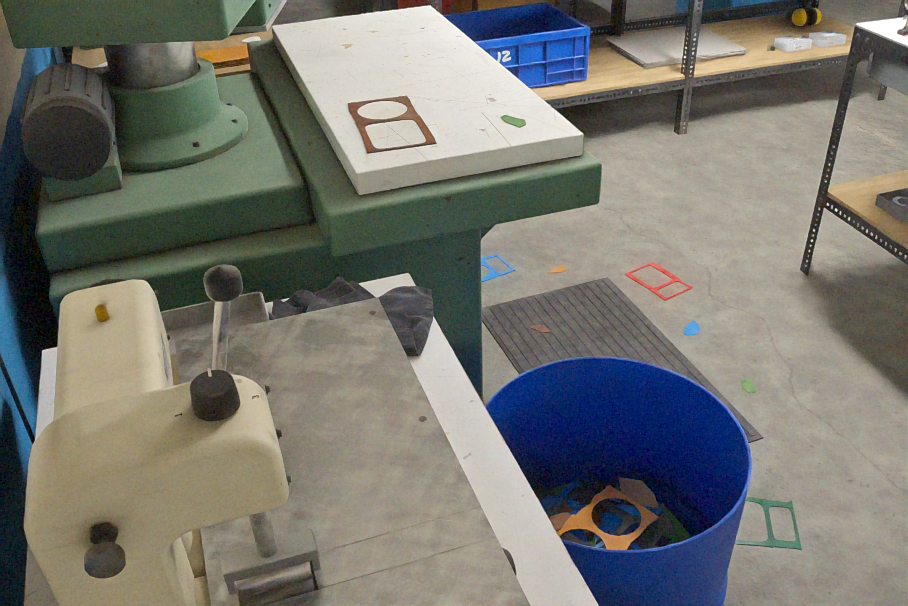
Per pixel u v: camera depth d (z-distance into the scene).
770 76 4.192
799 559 1.814
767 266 2.769
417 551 0.730
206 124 1.545
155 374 0.787
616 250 2.871
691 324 2.517
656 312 2.574
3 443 1.123
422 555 0.726
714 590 1.369
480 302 1.623
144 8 1.345
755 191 3.197
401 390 0.904
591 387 1.611
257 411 0.596
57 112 1.291
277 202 1.434
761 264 2.779
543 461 1.698
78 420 0.580
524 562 0.882
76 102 1.307
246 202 1.415
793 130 3.651
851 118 3.749
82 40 1.374
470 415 1.069
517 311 2.585
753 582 1.770
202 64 1.567
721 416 1.466
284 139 1.584
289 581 0.691
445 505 0.772
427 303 1.269
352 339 0.980
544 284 2.713
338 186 1.373
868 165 3.361
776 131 3.645
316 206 1.393
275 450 0.579
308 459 0.823
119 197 1.408
